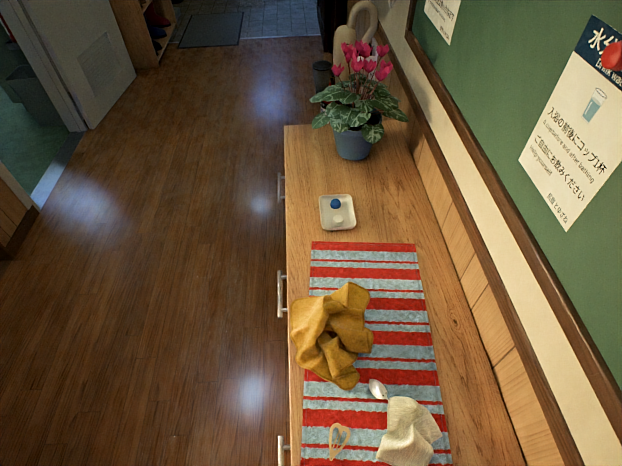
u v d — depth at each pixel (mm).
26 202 1999
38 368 1506
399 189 1028
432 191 976
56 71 2307
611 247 399
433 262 865
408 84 1110
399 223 947
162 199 2142
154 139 2534
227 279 1770
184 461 1277
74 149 2491
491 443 617
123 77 2947
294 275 852
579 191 442
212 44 3515
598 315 422
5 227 1849
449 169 851
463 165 783
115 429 1349
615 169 388
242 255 1861
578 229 447
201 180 2241
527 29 520
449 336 745
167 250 1895
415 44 975
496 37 603
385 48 935
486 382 684
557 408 512
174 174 2285
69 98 2436
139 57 3162
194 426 1351
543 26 486
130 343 1570
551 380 529
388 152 1137
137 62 3194
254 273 1788
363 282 830
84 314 1666
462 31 722
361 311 757
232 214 2048
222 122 2644
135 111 2781
